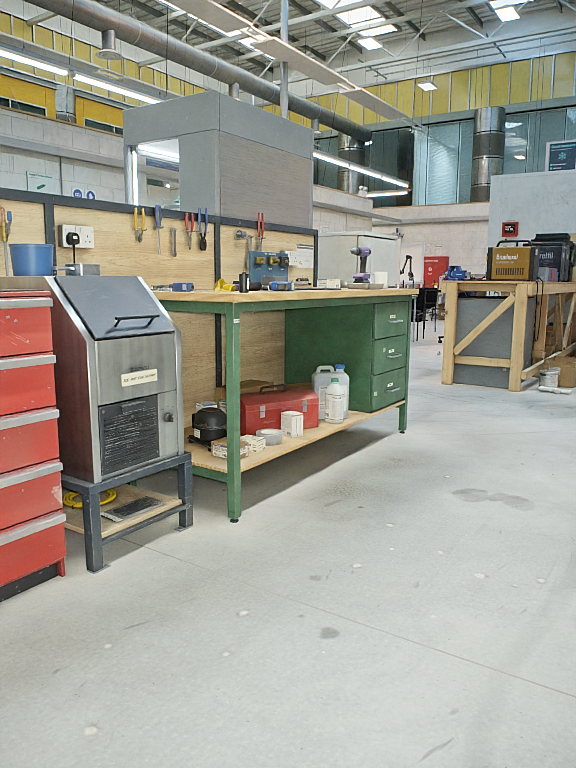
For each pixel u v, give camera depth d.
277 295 2.389
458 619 1.697
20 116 7.367
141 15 17.257
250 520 2.395
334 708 1.338
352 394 3.395
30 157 7.548
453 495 2.684
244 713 1.321
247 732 1.264
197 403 2.871
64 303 1.889
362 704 1.351
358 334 3.320
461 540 2.218
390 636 1.615
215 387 3.290
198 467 2.435
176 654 1.531
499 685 1.414
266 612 1.731
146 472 2.094
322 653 1.540
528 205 8.062
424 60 17.499
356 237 3.996
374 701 1.361
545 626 1.659
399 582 1.908
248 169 3.349
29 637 1.592
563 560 2.056
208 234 3.113
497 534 2.270
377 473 2.986
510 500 2.623
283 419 2.853
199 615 1.712
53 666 1.473
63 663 1.486
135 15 17.152
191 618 1.696
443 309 13.954
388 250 4.306
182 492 2.286
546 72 16.725
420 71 18.698
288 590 1.856
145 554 2.090
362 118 19.948
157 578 1.923
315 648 1.561
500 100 17.518
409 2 16.236
